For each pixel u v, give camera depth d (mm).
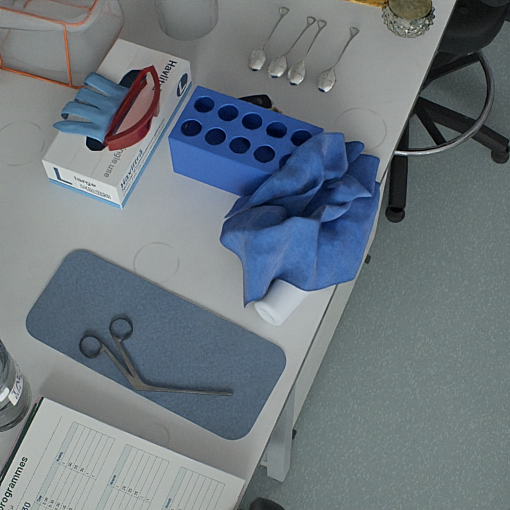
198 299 1388
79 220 1447
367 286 2382
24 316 1378
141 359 1346
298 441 2210
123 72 1489
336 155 1433
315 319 1373
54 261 1417
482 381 2268
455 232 2446
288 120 1408
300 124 1405
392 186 2419
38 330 1366
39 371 1341
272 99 1542
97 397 1323
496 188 2503
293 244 1337
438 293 2372
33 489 1241
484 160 2542
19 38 1606
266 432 1300
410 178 2518
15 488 1241
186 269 1409
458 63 2469
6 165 1492
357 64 1572
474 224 2456
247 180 1411
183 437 1297
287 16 1618
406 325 2335
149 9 1629
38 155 1500
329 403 2250
